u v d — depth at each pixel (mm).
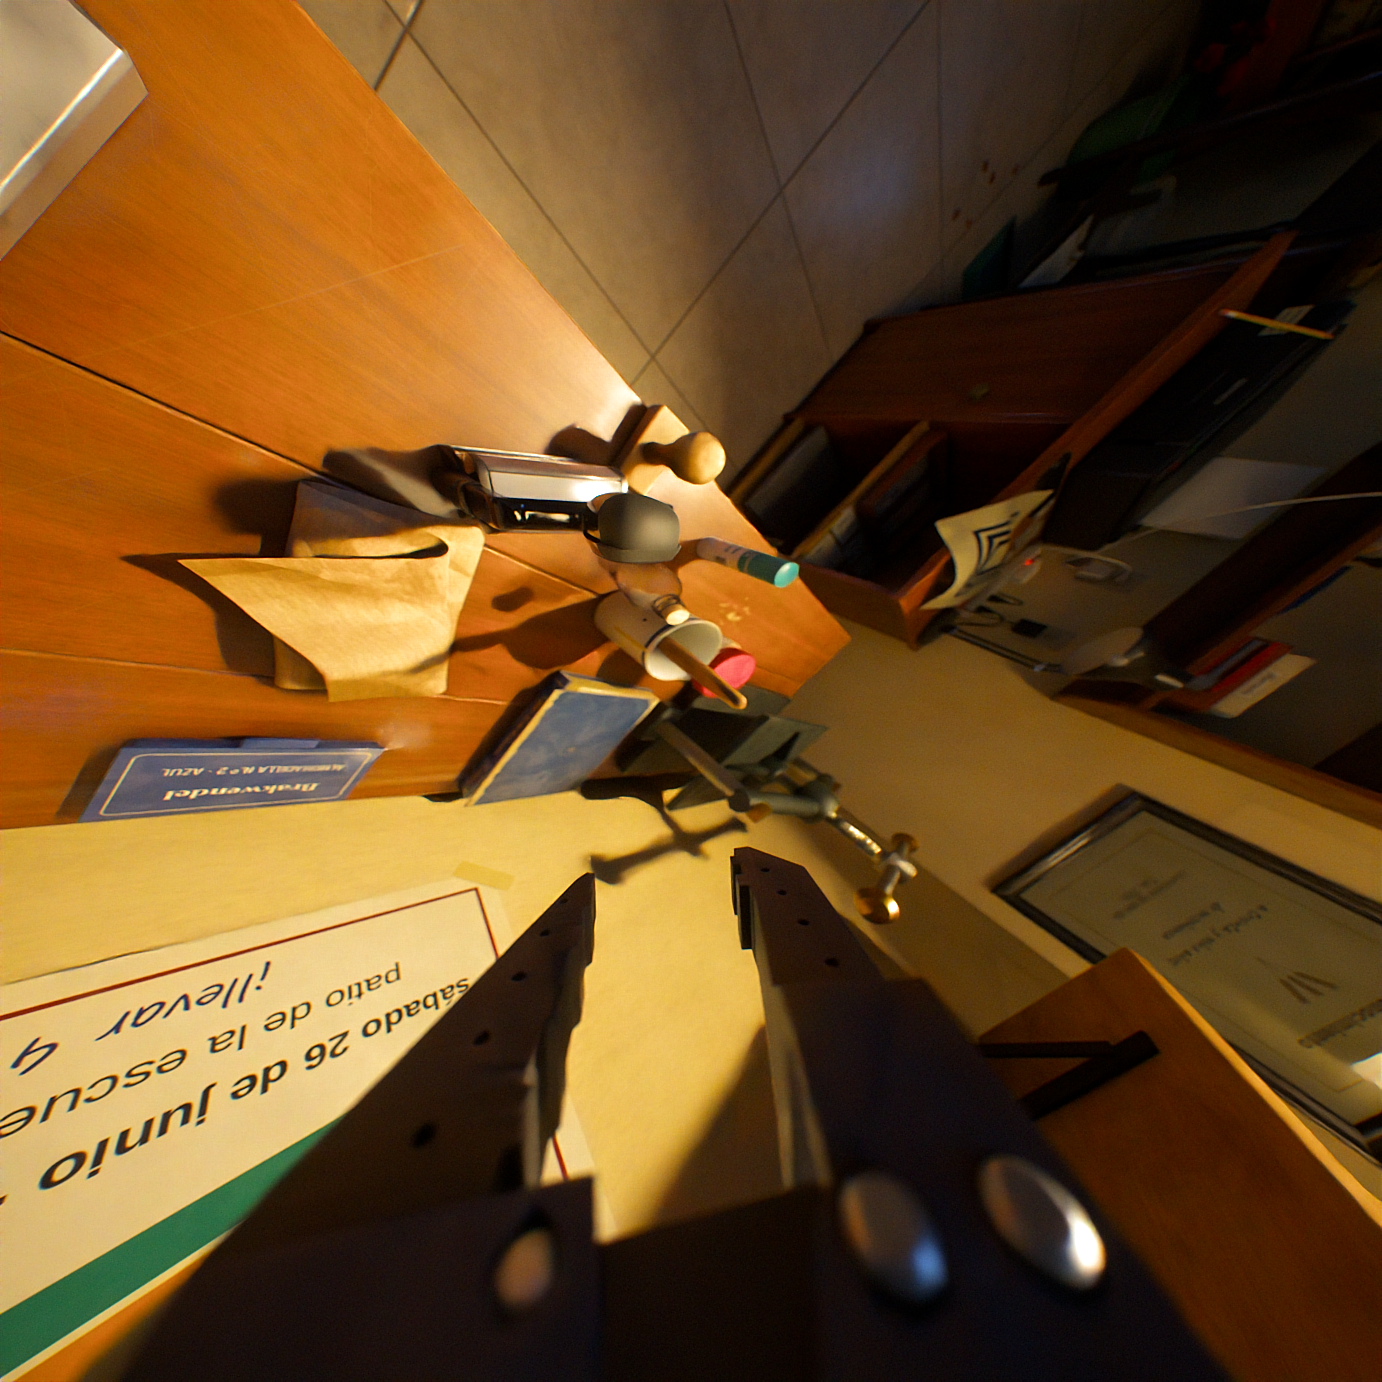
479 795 351
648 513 124
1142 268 1072
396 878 281
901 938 558
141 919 198
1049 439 708
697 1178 211
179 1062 163
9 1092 140
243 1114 159
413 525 194
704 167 636
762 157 667
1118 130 927
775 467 1083
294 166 117
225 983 191
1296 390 825
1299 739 681
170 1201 136
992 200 965
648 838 478
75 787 195
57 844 208
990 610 947
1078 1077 308
